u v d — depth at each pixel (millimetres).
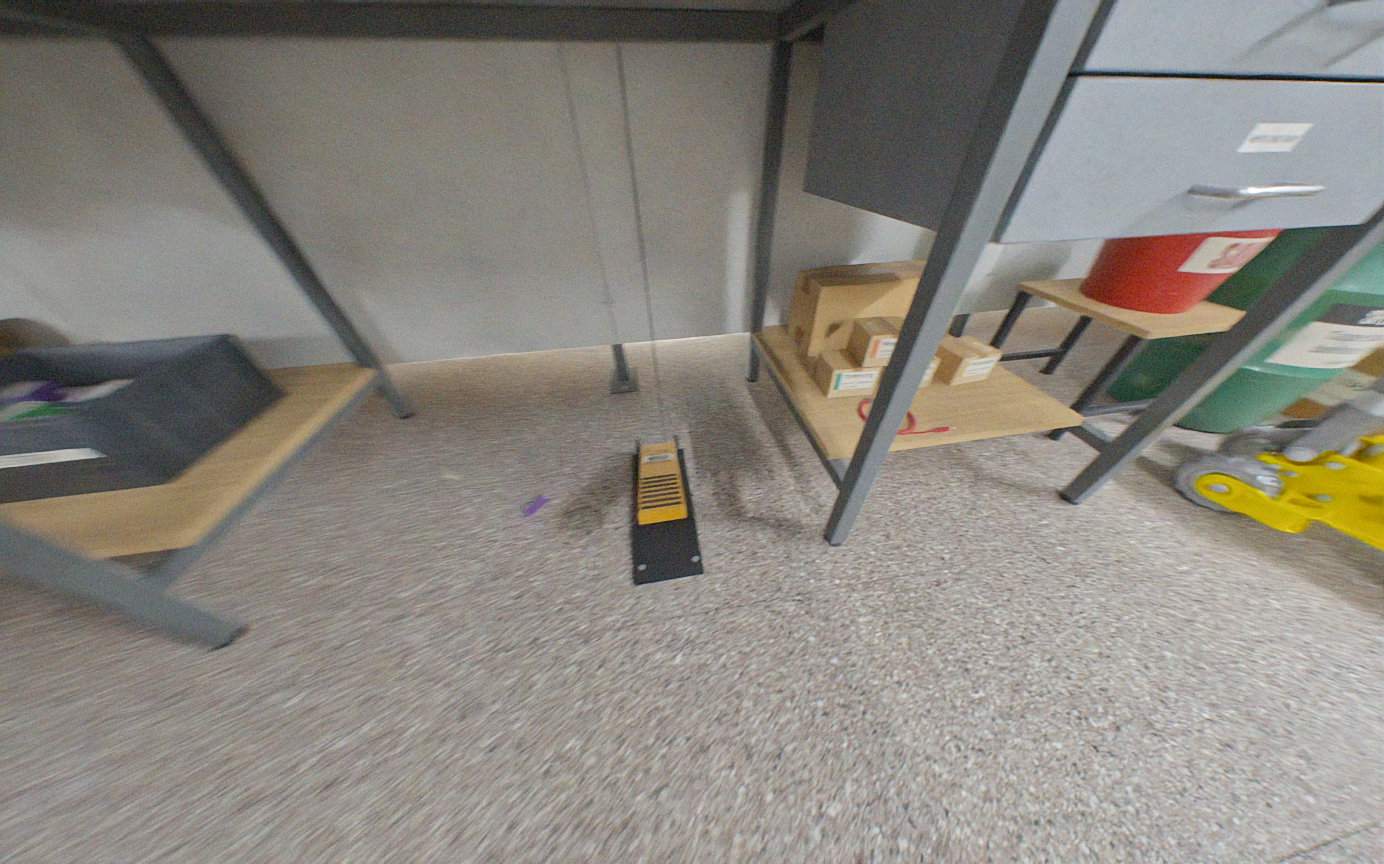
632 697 536
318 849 422
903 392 469
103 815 445
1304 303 488
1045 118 304
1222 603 625
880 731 500
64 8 493
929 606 632
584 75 721
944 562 697
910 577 675
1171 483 842
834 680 549
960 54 363
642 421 1062
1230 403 912
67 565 444
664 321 1095
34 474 584
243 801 454
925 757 478
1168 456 912
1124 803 440
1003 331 1066
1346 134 346
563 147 789
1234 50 284
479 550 734
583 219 884
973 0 343
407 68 675
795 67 766
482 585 676
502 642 598
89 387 755
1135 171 335
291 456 733
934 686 540
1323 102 322
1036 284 980
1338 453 722
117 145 674
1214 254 711
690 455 945
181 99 614
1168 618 608
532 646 593
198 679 561
